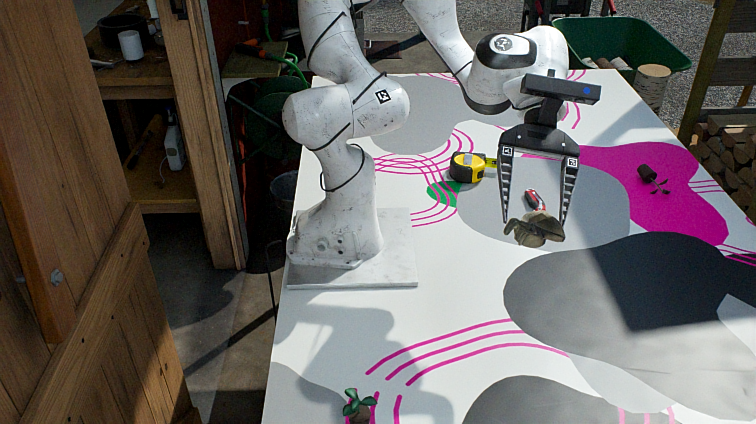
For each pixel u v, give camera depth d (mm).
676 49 3355
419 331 1206
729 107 2561
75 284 1094
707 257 1378
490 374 1117
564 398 1071
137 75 2370
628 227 1474
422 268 1362
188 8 2091
